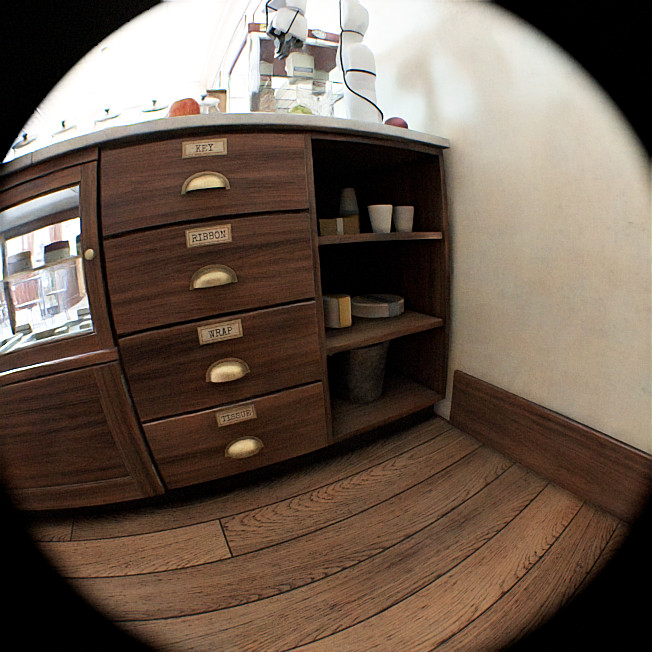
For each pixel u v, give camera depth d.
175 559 0.543
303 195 0.653
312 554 0.589
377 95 1.014
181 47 2.957
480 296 0.859
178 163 0.522
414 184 0.940
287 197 0.639
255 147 0.582
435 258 0.940
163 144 0.496
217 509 0.724
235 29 2.549
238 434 0.704
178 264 0.572
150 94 4.019
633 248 0.419
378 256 1.200
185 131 0.516
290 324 0.706
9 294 0.762
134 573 0.473
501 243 0.753
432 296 0.986
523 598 0.370
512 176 0.661
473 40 0.569
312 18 1.213
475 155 0.743
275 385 0.721
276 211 0.643
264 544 0.618
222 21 2.561
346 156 0.849
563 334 0.631
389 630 0.383
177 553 0.562
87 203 0.458
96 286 0.505
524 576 0.422
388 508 0.712
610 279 0.490
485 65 0.584
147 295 0.555
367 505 0.731
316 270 0.729
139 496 0.615
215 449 0.685
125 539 0.568
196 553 0.571
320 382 0.774
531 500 0.628
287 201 0.641
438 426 1.036
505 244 0.742
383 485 0.797
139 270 0.538
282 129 0.615
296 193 0.645
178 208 0.546
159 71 3.450
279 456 0.767
